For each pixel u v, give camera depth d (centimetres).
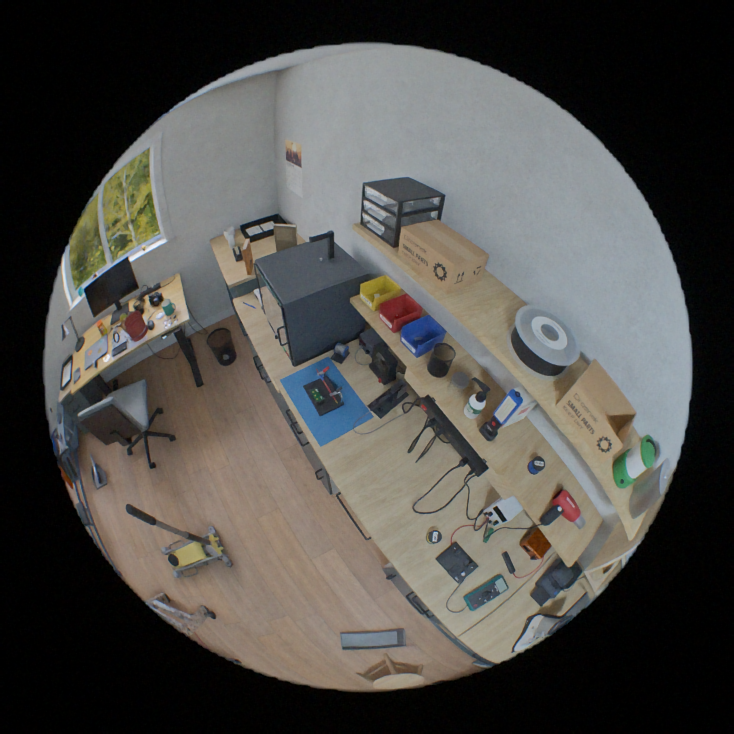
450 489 116.0
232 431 219.3
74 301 153.8
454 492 115.2
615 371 63.4
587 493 83.6
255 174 200.4
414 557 99.1
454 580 92.7
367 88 85.2
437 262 80.2
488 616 80.4
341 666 114.3
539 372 68.0
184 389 237.0
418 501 112.8
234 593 145.4
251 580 154.4
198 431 215.9
